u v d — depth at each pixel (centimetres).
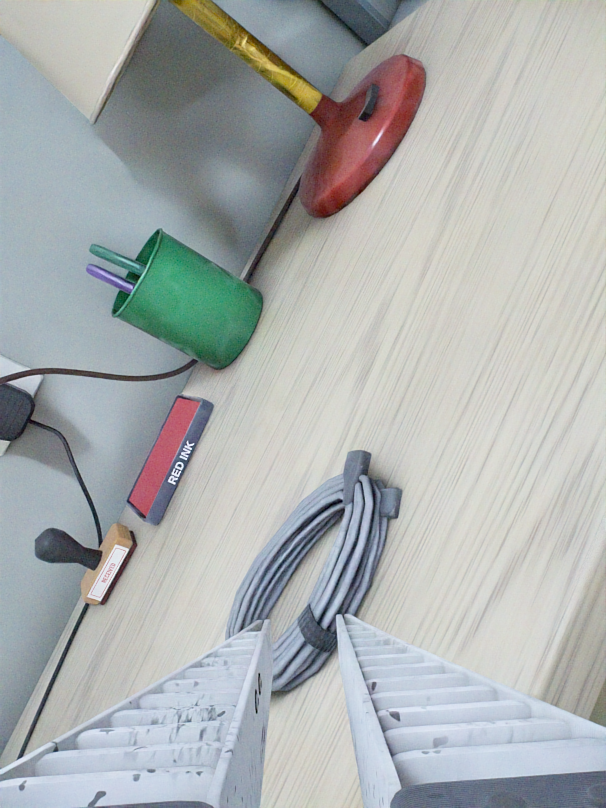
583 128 27.6
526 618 19.3
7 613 56.6
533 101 31.8
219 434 47.5
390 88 44.2
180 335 49.9
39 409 55.6
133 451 59.8
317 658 26.1
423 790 7.2
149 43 55.9
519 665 18.8
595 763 8.2
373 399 31.9
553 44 32.6
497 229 29.5
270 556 30.6
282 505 34.9
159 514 49.4
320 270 45.3
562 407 21.8
